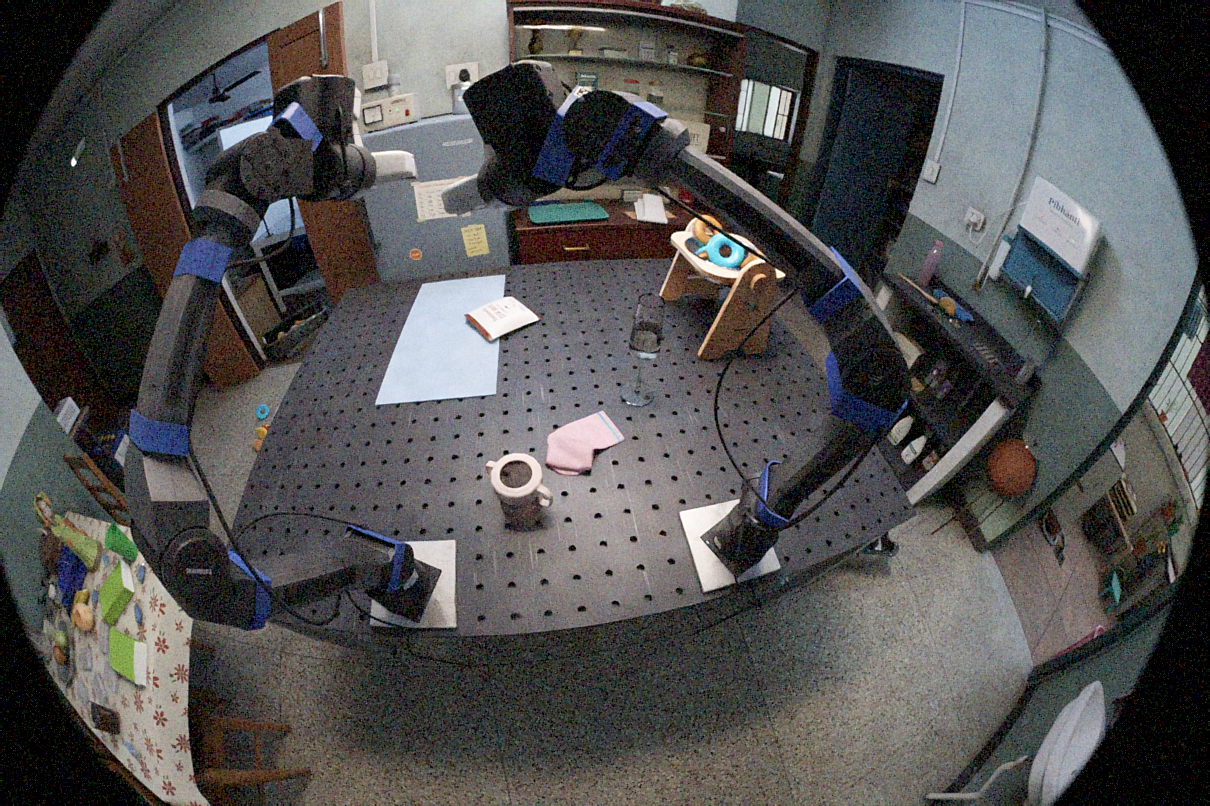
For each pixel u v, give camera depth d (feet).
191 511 0.395
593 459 2.197
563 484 2.066
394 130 2.882
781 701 2.860
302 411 2.339
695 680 3.172
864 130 6.125
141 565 1.134
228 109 6.949
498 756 2.475
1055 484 2.293
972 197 3.292
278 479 1.892
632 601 1.596
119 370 4.491
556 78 0.694
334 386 2.549
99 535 1.060
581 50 3.578
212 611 0.390
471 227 3.928
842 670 2.993
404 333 3.033
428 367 2.717
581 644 3.501
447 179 3.445
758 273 2.367
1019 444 2.806
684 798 2.127
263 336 6.426
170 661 0.877
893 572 3.838
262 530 1.612
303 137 0.561
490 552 1.747
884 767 1.812
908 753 1.823
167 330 0.370
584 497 2.011
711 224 0.895
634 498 2.014
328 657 2.923
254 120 5.298
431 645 3.321
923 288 4.537
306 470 1.977
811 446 1.139
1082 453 1.819
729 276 2.410
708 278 2.716
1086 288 1.577
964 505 4.166
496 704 2.923
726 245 2.639
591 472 2.131
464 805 1.959
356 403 2.432
